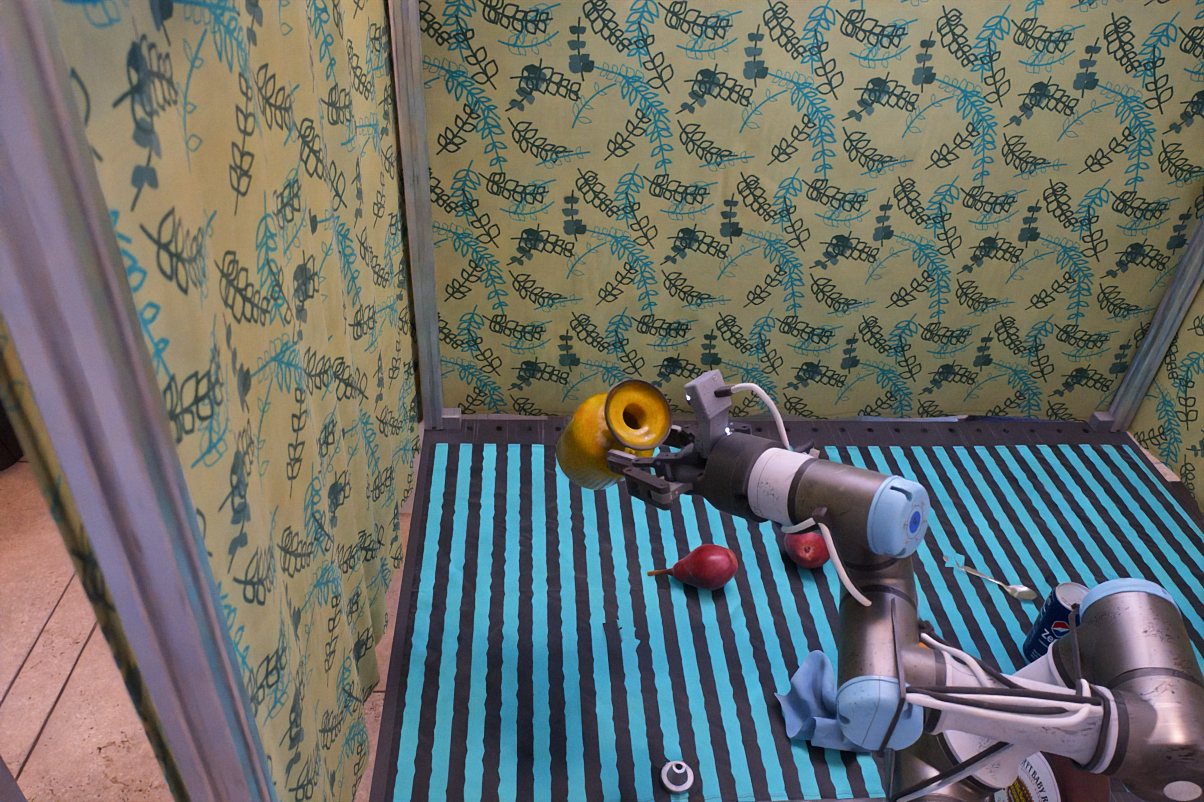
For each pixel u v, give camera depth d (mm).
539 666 1163
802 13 1218
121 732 1863
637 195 1362
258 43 633
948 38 1250
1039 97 1310
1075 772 903
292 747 706
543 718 1102
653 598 1265
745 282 1455
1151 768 648
